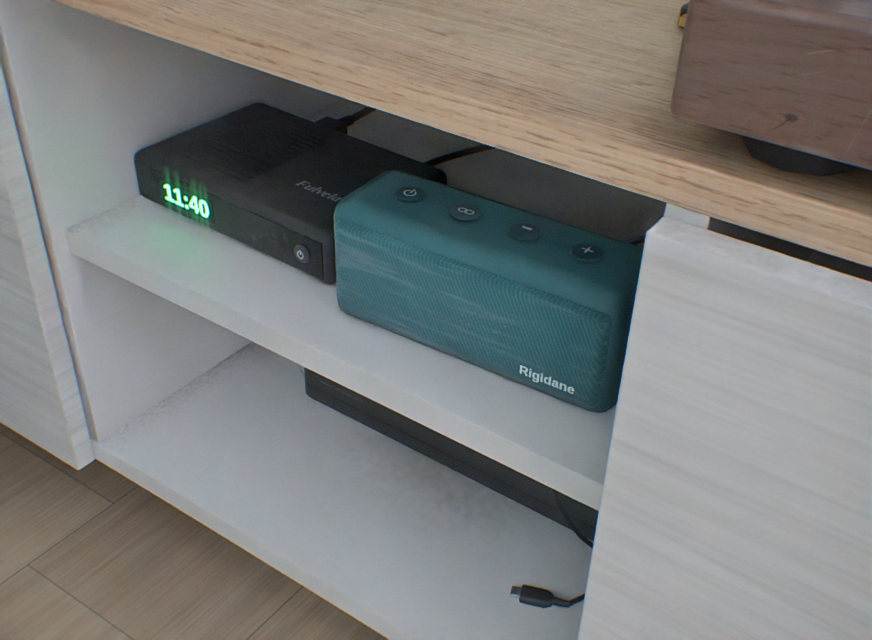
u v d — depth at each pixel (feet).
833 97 1.071
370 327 1.944
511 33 1.566
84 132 2.156
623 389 1.361
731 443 1.299
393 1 1.672
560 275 1.647
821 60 1.061
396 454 2.526
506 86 1.394
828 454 1.223
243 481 2.433
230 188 2.106
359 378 1.849
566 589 2.197
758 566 1.371
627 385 1.354
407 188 1.854
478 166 2.518
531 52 1.503
